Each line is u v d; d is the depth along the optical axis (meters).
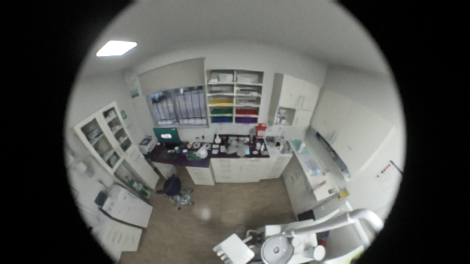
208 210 1.532
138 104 1.326
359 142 0.505
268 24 0.449
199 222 1.323
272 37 0.701
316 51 0.671
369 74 0.333
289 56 0.988
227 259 0.423
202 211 1.502
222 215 1.477
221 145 1.651
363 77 0.426
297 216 1.205
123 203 0.694
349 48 0.270
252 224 1.344
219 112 1.332
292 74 1.156
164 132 1.463
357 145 0.529
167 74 1.076
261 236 0.766
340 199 0.748
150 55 0.839
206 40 0.860
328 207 0.944
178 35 0.578
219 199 1.733
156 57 0.901
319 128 1.146
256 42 0.900
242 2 0.230
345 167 0.756
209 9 0.284
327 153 1.105
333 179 1.007
